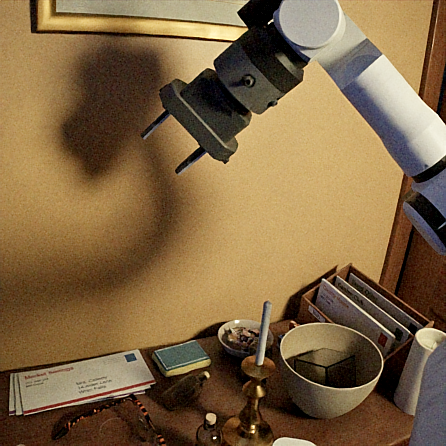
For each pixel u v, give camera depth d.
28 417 0.654
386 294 0.900
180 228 0.830
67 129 0.672
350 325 0.878
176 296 0.885
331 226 0.996
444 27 0.908
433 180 0.441
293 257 0.981
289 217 0.932
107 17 0.620
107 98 0.681
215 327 0.961
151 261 0.830
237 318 0.979
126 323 0.858
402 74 0.922
